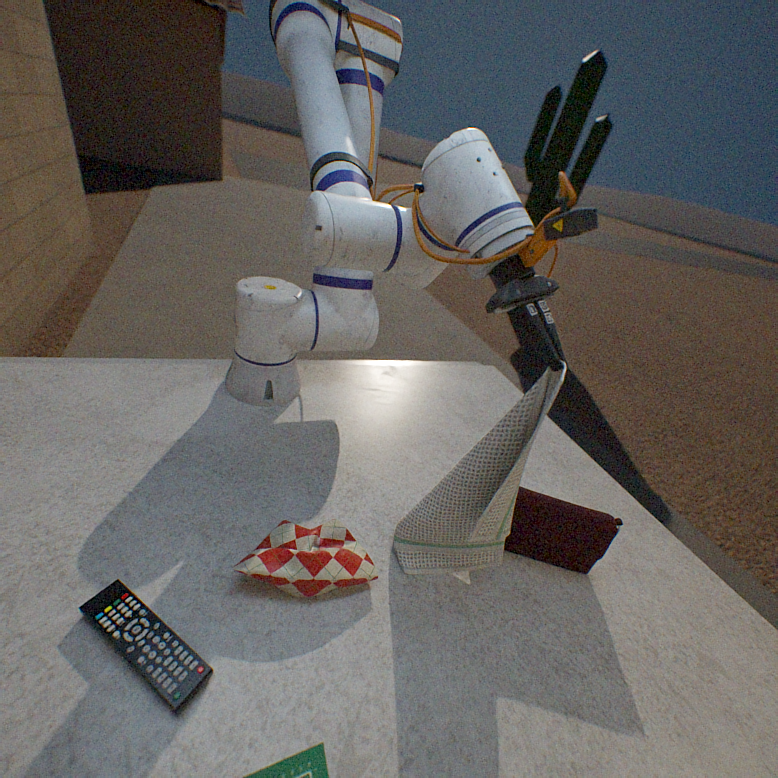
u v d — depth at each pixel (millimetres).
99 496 676
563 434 1194
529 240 459
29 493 654
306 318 918
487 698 549
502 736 517
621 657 644
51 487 671
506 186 474
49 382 884
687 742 565
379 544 721
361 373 1230
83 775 413
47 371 914
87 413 831
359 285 944
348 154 573
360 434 977
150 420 855
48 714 444
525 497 705
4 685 457
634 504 986
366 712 505
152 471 744
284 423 947
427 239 554
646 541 884
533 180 5563
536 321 479
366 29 776
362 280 945
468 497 615
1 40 2261
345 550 651
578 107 4919
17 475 677
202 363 1086
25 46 2564
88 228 3651
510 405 1272
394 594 646
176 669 482
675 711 595
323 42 694
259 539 675
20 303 2303
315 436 933
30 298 2430
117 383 932
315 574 591
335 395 1096
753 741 587
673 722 582
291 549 608
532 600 694
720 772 544
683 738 568
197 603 568
